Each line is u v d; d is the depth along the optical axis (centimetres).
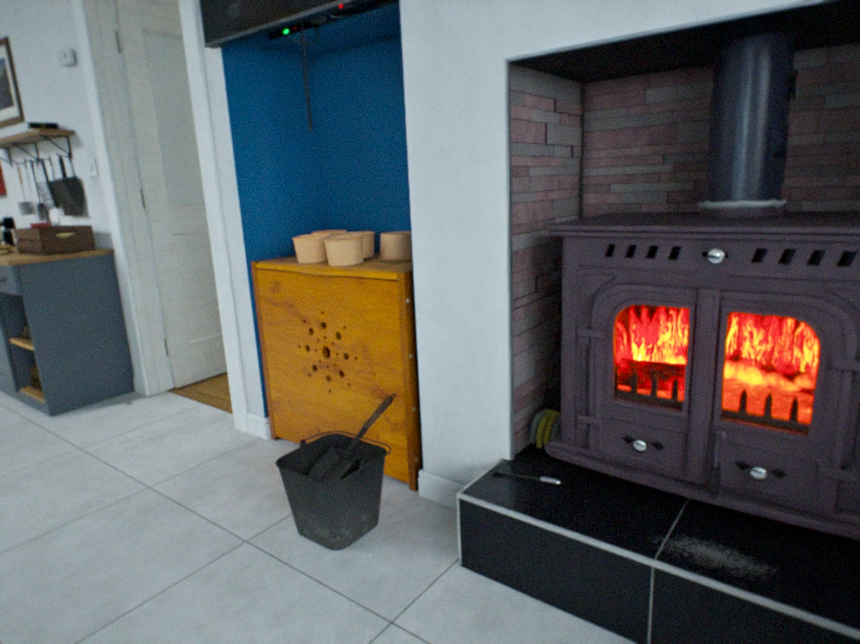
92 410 292.8
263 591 154.5
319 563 165.0
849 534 117.4
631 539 132.7
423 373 187.0
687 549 128.2
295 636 138.4
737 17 115.0
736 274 122.9
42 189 322.6
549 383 191.1
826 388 115.2
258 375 244.8
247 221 231.4
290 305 221.8
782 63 131.6
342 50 237.5
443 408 184.9
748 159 136.9
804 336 149.5
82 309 293.1
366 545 172.4
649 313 172.6
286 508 194.4
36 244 280.8
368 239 223.1
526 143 161.2
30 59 313.8
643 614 128.7
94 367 300.8
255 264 229.6
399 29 209.3
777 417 127.9
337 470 180.0
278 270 222.2
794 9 111.0
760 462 125.7
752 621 114.2
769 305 118.2
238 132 223.9
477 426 178.0
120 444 250.9
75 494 209.9
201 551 173.0
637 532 135.2
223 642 137.5
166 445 247.8
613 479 159.4
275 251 244.0
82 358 295.6
